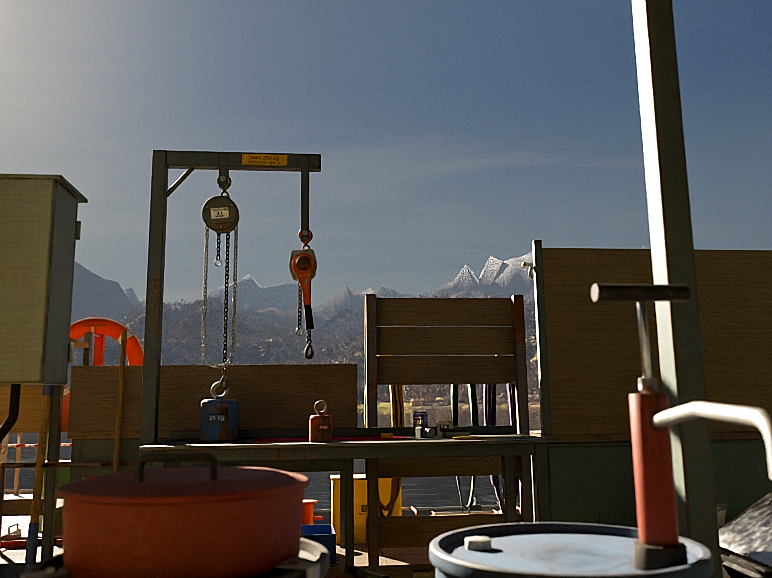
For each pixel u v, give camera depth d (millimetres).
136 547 789
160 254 2995
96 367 3237
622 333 3516
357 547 4837
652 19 1447
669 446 902
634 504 3392
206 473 937
